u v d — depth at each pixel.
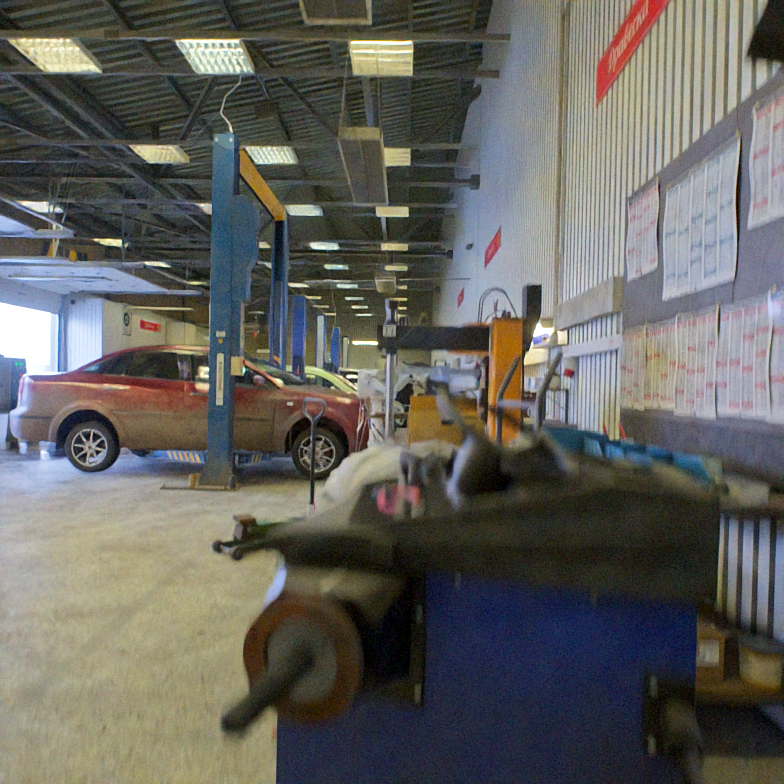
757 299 2.061
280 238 9.280
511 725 0.971
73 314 15.081
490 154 9.577
